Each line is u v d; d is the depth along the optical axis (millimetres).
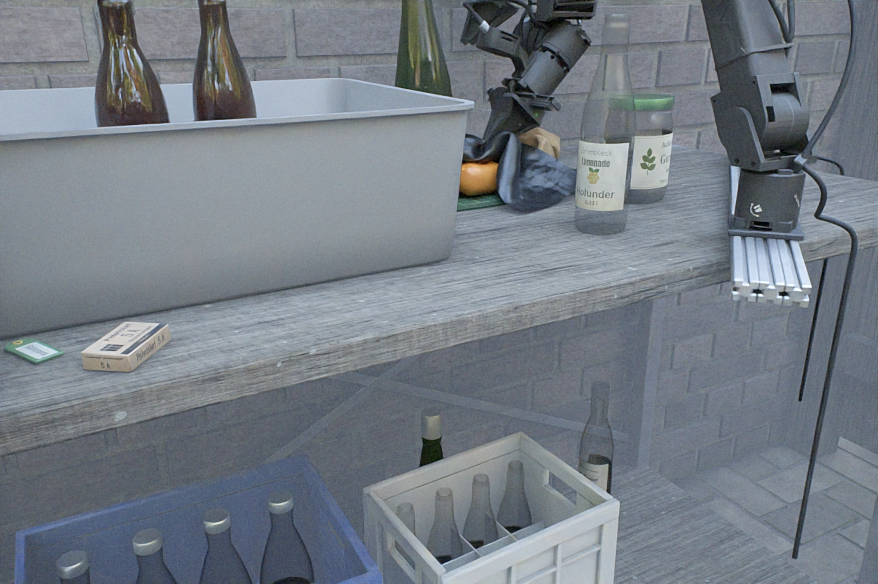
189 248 639
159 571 1056
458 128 722
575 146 1371
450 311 647
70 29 934
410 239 743
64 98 851
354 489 1366
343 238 706
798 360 1907
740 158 763
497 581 1011
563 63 1033
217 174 626
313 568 1137
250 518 1095
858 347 1789
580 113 1350
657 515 1496
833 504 1759
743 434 1911
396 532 1043
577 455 1637
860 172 1683
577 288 699
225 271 662
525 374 1482
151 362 558
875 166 1665
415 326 621
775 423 1962
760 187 765
